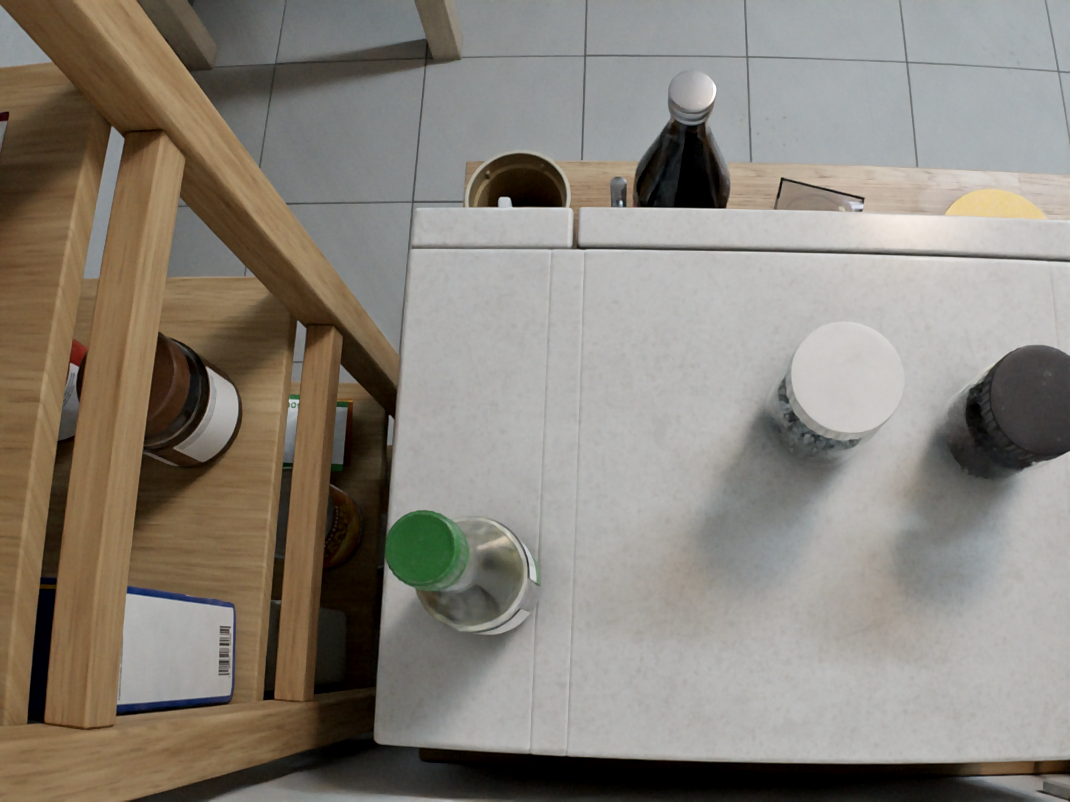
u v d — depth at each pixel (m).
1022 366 0.523
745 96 1.966
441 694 0.604
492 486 0.632
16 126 0.450
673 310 0.649
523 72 2.022
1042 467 0.603
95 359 0.436
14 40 1.502
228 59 2.097
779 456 0.621
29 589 0.403
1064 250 0.638
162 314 0.747
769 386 0.632
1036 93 1.917
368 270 1.946
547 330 0.654
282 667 0.694
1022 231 0.643
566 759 0.801
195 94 0.480
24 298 0.426
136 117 0.451
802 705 0.583
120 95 0.431
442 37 1.963
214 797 0.559
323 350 0.748
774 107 1.955
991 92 1.925
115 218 0.452
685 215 0.666
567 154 1.968
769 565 0.605
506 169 0.907
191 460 0.687
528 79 2.017
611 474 0.627
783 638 0.594
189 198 0.539
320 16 2.102
